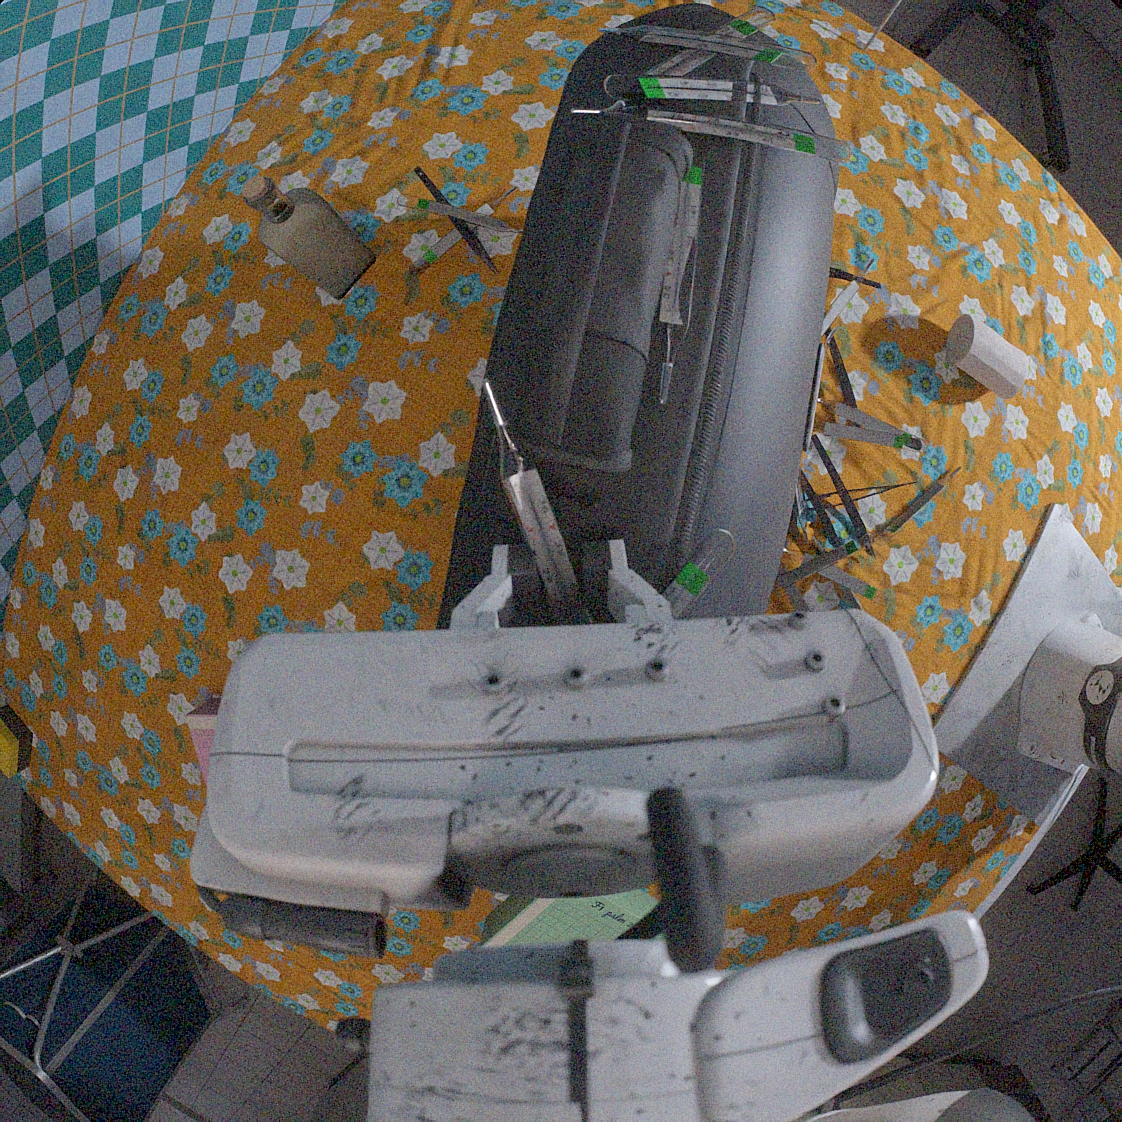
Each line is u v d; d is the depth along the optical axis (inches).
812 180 9.13
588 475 8.27
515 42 17.46
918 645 20.24
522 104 17.95
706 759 5.46
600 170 6.61
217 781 5.20
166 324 19.31
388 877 4.71
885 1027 2.83
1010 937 55.83
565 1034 2.82
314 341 19.37
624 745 5.63
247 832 4.81
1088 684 16.20
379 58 17.60
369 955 4.54
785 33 16.89
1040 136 41.48
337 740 5.63
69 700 21.63
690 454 8.96
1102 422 18.68
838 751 5.38
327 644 6.53
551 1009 2.95
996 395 18.86
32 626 21.23
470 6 17.13
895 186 17.86
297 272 19.02
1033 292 18.10
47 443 19.79
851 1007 2.99
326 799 5.12
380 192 18.56
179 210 18.61
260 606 20.66
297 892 4.88
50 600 21.00
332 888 4.95
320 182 18.50
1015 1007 58.56
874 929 22.07
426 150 18.30
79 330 18.17
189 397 19.70
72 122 10.48
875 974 3.19
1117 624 19.53
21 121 8.22
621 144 6.58
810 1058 2.73
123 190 15.45
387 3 17.06
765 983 3.16
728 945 22.18
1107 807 52.95
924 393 19.01
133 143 14.07
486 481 9.65
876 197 17.99
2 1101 28.57
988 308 18.37
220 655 20.97
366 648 6.47
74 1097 21.78
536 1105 2.46
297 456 19.92
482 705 5.91
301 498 20.11
